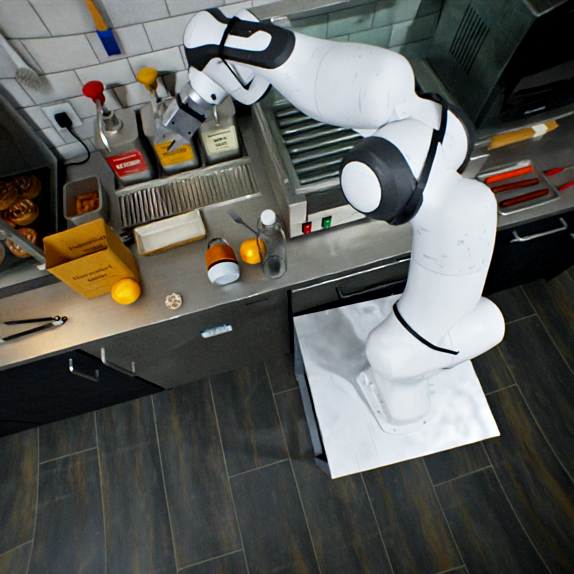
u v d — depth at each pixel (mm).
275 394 1824
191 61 611
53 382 1227
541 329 1889
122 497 1669
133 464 1725
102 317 1004
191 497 1657
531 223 1148
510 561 1512
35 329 977
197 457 1725
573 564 1517
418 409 849
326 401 938
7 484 1716
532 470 1631
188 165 1151
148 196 1146
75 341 980
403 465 1668
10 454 1767
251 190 1137
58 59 974
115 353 1148
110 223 1129
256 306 1126
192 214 1099
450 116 471
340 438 901
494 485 1614
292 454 1711
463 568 1504
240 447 1734
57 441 1781
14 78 997
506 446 1675
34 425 1672
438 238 467
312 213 979
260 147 1157
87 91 901
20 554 1610
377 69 431
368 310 1031
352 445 894
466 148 486
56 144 1189
